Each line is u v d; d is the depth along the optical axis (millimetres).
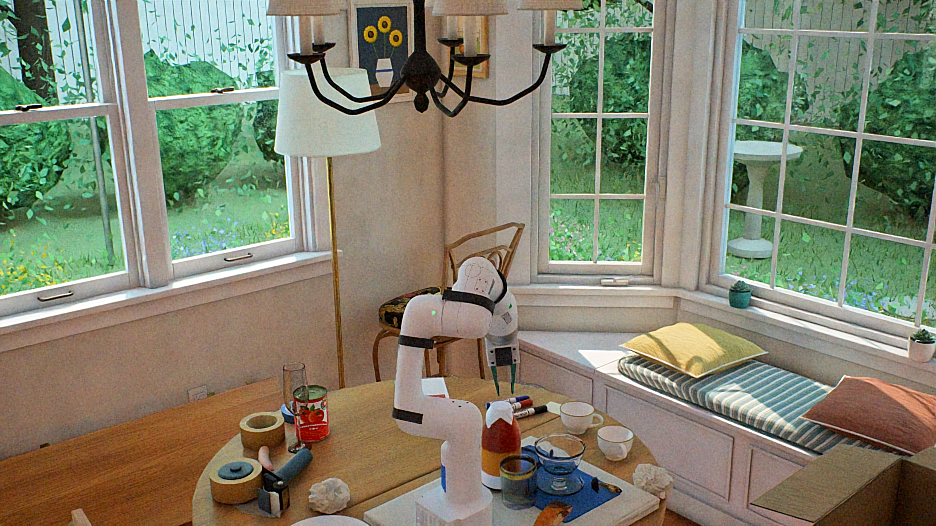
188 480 3251
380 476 2097
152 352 3266
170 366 3323
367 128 3183
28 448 3052
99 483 3079
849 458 2162
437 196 3969
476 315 1748
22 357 2975
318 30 1945
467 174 3840
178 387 3362
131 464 3153
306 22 1645
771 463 2965
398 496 2014
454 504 1790
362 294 3820
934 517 2112
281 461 2168
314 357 3731
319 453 2203
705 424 3141
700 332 3367
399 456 2185
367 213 3746
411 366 1780
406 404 1769
